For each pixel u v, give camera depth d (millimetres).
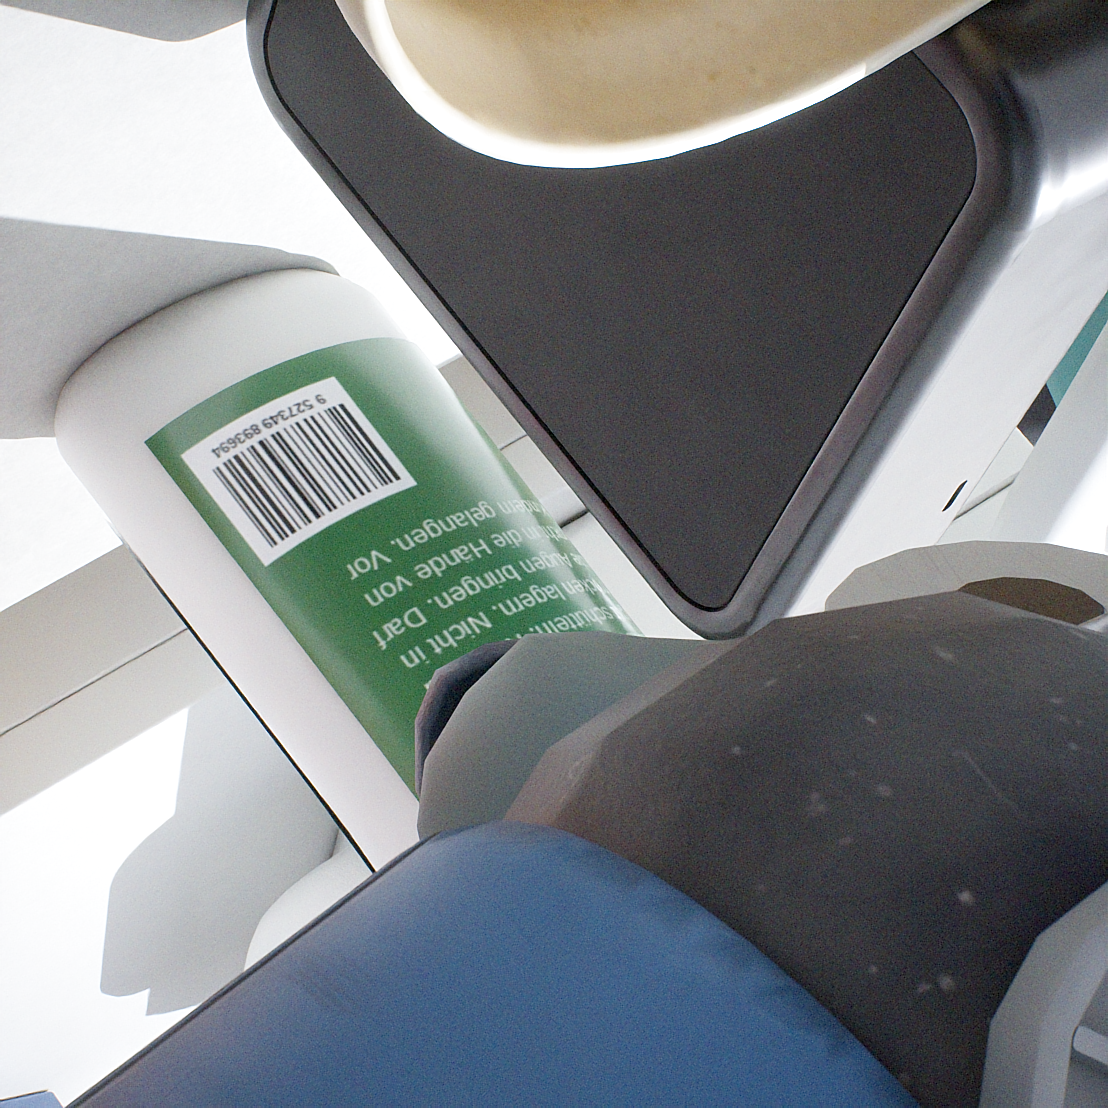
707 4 333
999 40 344
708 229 393
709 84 328
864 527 408
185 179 495
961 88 346
